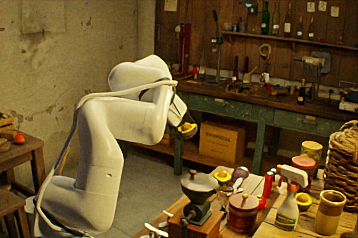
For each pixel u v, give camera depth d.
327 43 2.576
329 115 2.288
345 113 2.280
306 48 2.816
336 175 1.060
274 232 0.967
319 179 1.297
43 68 2.737
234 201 1.112
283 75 2.984
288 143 3.148
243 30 2.966
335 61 2.710
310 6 2.703
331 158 1.091
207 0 3.180
